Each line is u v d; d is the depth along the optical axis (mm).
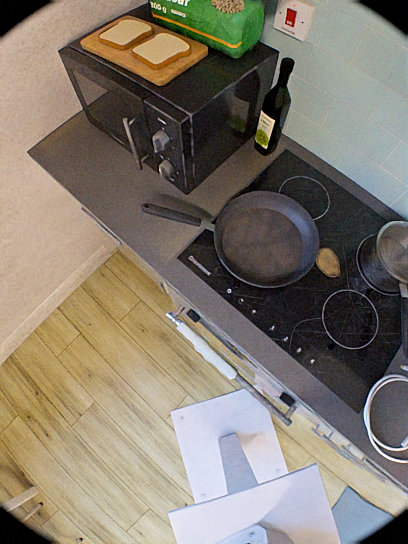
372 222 750
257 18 524
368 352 636
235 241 723
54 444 1349
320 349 639
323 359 632
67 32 669
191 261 710
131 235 740
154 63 542
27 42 603
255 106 710
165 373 1478
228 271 701
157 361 1498
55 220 1160
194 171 699
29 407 1407
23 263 1167
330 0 459
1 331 1329
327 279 695
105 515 1238
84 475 1303
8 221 963
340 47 537
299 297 680
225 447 1193
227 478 862
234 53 566
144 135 663
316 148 810
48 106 796
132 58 569
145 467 1324
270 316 665
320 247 724
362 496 1261
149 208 664
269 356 640
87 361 1495
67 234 1282
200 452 1339
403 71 480
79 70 626
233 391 1450
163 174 691
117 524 1224
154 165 761
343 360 631
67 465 1316
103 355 1506
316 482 529
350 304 674
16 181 884
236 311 674
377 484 1278
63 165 818
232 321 666
